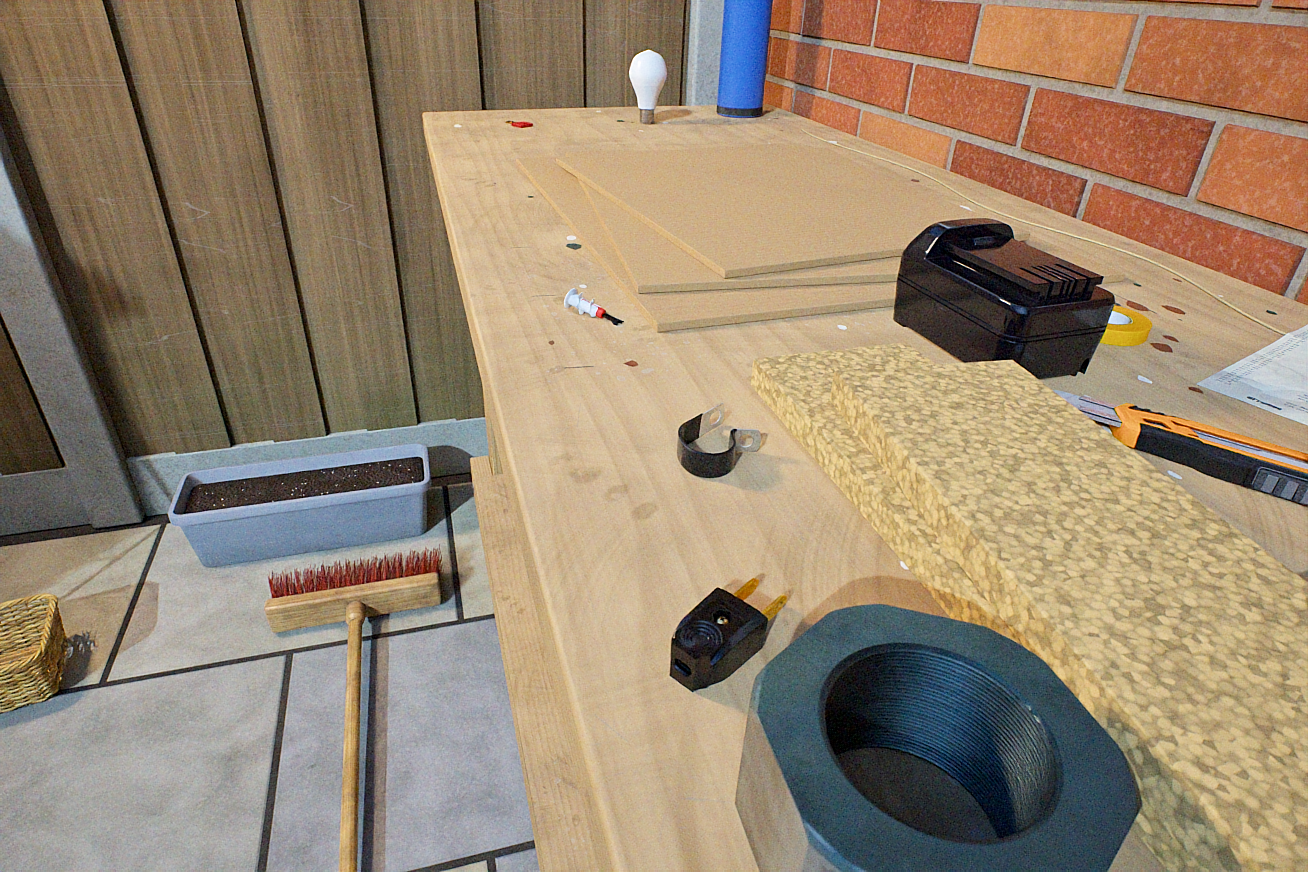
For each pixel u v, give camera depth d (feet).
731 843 0.691
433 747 3.969
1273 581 0.833
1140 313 1.817
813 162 2.861
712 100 5.073
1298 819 0.594
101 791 3.713
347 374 5.475
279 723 4.077
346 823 3.465
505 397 1.398
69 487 5.289
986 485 0.981
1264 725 0.670
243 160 4.581
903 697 0.736
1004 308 1.410
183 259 4.798
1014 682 0.669
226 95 4.389
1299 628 0.772
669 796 0.730
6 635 4.360
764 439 1.290
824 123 4.068
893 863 0.530
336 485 5.222
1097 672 0.718
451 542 5.394
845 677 0.693
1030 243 2.203
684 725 0.800
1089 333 1.458
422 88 4.650
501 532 4.328
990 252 1.539
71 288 4.705
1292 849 0.573
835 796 0.573
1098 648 0.744
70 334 4.734
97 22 4.060
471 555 5.275
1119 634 0.761
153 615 4.722
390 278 5.179
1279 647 0.749
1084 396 1.373
